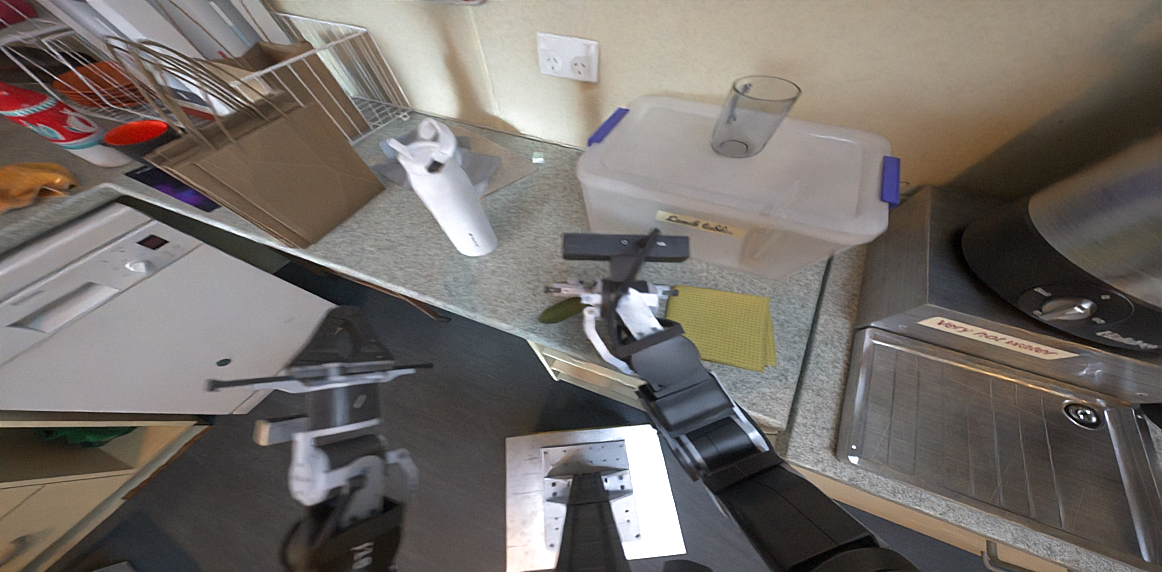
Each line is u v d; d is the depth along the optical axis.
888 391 0.449
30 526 0.878
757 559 1.017
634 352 0.294
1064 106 0.410
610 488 0.724
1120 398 0.428
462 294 0.540
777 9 0.425
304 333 1.273
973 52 0.396
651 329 0.304
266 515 1.074
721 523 1.067
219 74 0.621
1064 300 0.339
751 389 0.455
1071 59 0.373
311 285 1.578
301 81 0.614
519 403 1.275
